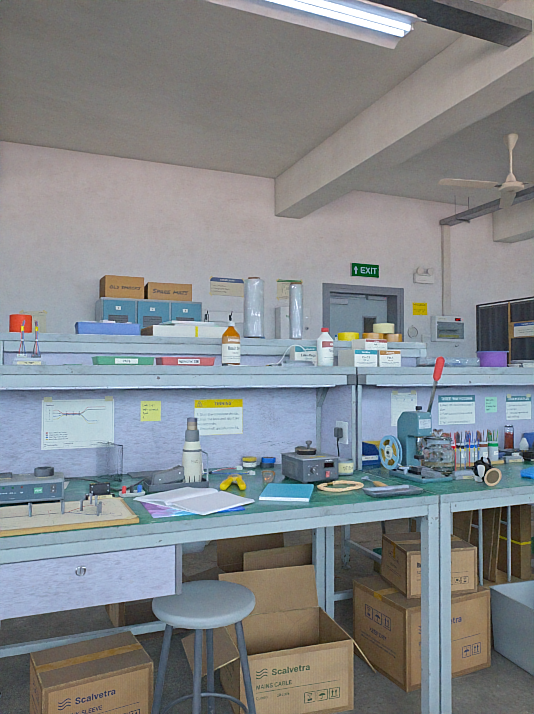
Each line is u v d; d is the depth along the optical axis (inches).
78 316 212.55
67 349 86.37
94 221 215.73
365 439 101.81
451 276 279.20
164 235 225.78
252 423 93.75
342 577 130.22
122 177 220.18
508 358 262.85
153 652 95.14
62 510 59.28
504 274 292.20
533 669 87.55
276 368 84.52
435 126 154.27
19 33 139.04
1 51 146.89
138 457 86.59
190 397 89.92
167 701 80.94
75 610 111.80
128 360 77.57
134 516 58.43
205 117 185.47
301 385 86.12
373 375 90.91
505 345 264.59
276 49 146.11
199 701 61.99
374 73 157.81
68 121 188.39
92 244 215.22
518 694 82.71
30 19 133.49
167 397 88.54
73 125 191.47
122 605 99.04
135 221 221.60
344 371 88.88
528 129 193.90
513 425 115.05
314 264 250.74
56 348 85.78
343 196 257.34
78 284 212.88
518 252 296.28
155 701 66.87
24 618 108.04
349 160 187.79
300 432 97.00
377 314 271.17
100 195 216.85
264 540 113.97
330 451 95.23
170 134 198.82
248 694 66.52
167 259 225.95
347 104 176.25
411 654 83.73
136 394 86.75
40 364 74.20
